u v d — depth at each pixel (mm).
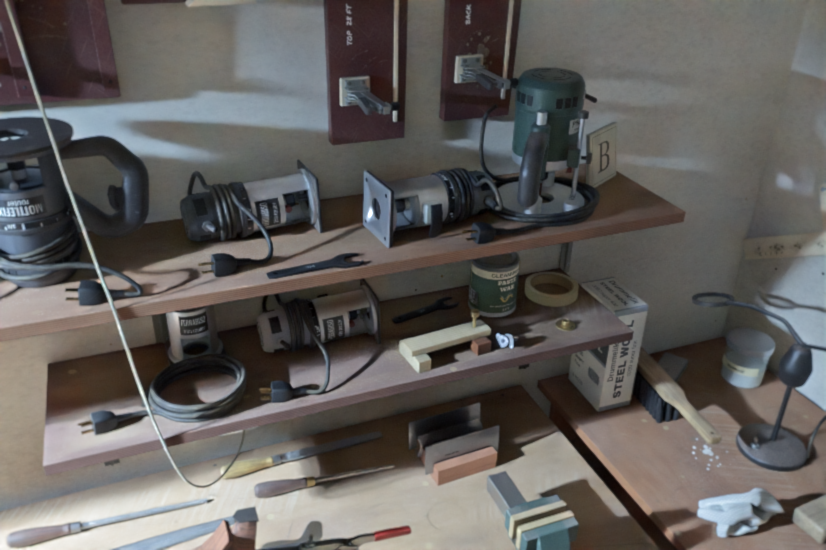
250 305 1327
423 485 1378
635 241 1594
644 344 1754
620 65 1380
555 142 1173
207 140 1167
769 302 1684
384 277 1403
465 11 1185
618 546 1266
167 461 1415
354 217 1219
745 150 1589
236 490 1360
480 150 1264
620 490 1610
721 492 1377
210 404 1101
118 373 1216
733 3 1408
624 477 1405
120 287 1015
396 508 1329
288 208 1134
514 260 1352
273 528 1286
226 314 1318
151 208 1184
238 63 1131
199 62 1111
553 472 1412
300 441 1474
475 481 1388
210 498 1343
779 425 1445
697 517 1324
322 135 1231
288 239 1147
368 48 1155
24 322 939
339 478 1380
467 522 1304
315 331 1240
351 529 1287
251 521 949
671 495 1368
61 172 985
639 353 1620
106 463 1364
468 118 1275
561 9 1285
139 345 1284
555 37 1305
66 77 1023
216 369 1218
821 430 1530
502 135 1356
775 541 1283
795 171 1561
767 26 1461
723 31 1429
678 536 1287
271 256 1076
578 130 1191
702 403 1597
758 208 1668
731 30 1435
